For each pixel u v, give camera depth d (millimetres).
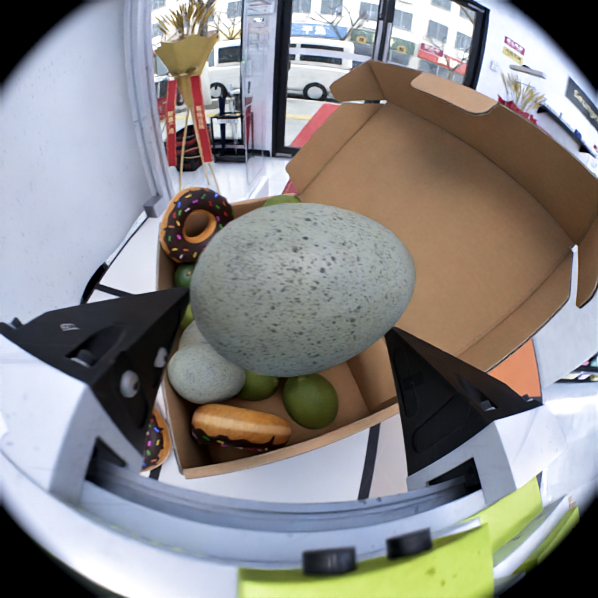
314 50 1412
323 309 61
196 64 946
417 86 147
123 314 56
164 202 500
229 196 1884
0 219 135
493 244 160
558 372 883
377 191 255
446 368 70
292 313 61
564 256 109
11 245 168
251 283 61
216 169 2182
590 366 756
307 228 64
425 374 72
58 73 114
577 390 936
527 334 110
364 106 266
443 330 185
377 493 225
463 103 118
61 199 261
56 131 185
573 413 830
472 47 885
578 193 73
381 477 238
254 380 254
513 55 686
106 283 382
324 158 317
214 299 66
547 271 121
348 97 260
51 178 222
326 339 64
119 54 208
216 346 74
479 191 171
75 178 272
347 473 243
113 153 346
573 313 845
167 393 190
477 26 655
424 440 63
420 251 211
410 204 224
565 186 83
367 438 270
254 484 230
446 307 186
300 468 246
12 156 122
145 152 401
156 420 236
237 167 2207
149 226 478
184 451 173
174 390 212
